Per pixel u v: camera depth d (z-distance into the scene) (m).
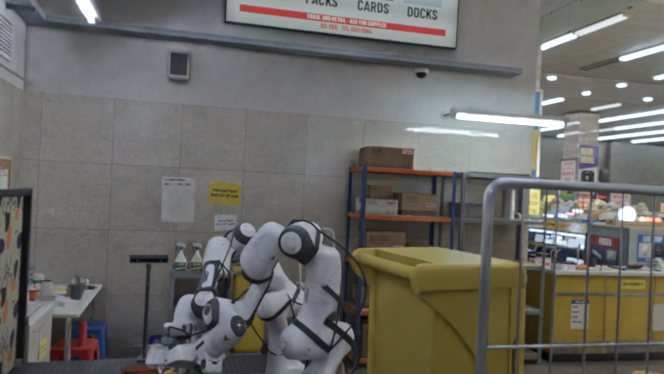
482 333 1.281
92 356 4.154
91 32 5.227
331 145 5.792
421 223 6.045
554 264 1.336
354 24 5.769
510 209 5.937
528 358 5.820
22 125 5.101
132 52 5.315
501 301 3.121
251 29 5.578
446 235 6.117
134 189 5.337
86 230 5.242
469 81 6.155
